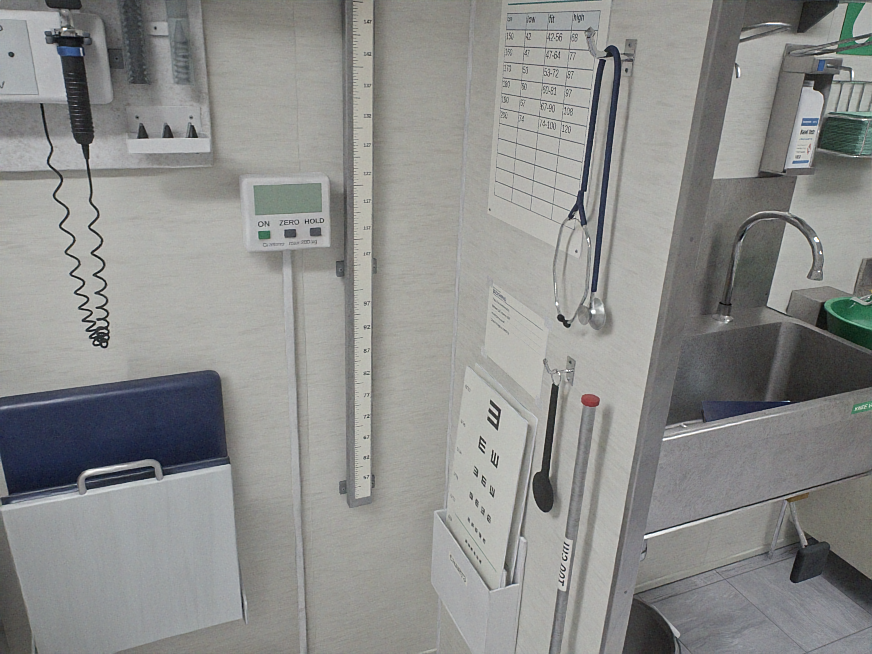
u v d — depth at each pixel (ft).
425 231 4.548
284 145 3.995
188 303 4.112
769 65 5.157
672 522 4.378
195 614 4.474
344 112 3.981
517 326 4.061
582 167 3.290
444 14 4.079
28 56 3.135
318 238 4.101
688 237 2.776
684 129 2.678
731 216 5.502
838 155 5.785
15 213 3.590
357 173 4.108
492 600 4.328
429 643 6.012
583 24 3.157
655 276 2.927
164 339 4.134
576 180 3.346
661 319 2.909
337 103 4.025
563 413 3.719
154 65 3.539
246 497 4.756
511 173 3.907
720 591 6.972
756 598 6.903
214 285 4.133
